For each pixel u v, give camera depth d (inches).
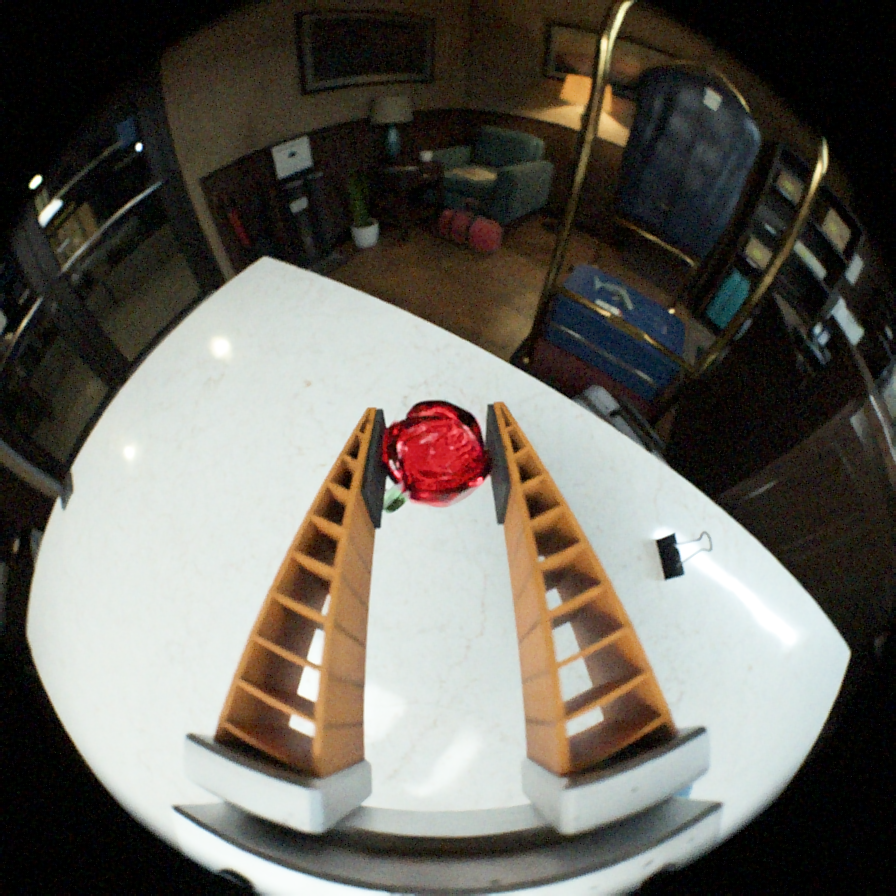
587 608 2.23
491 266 74.32
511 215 75.10
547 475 2.83
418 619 10.42
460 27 30.17
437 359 15.66
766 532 24.04
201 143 26.13
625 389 44.35
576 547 2.24
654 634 9.75
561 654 9.73
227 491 12.29
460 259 75.42
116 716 4.73
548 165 71.08
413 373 15.24
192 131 21.88
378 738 8.05
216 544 11.16
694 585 10.56
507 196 68.11
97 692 4.97
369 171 61.30
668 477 13.00
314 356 15.74
